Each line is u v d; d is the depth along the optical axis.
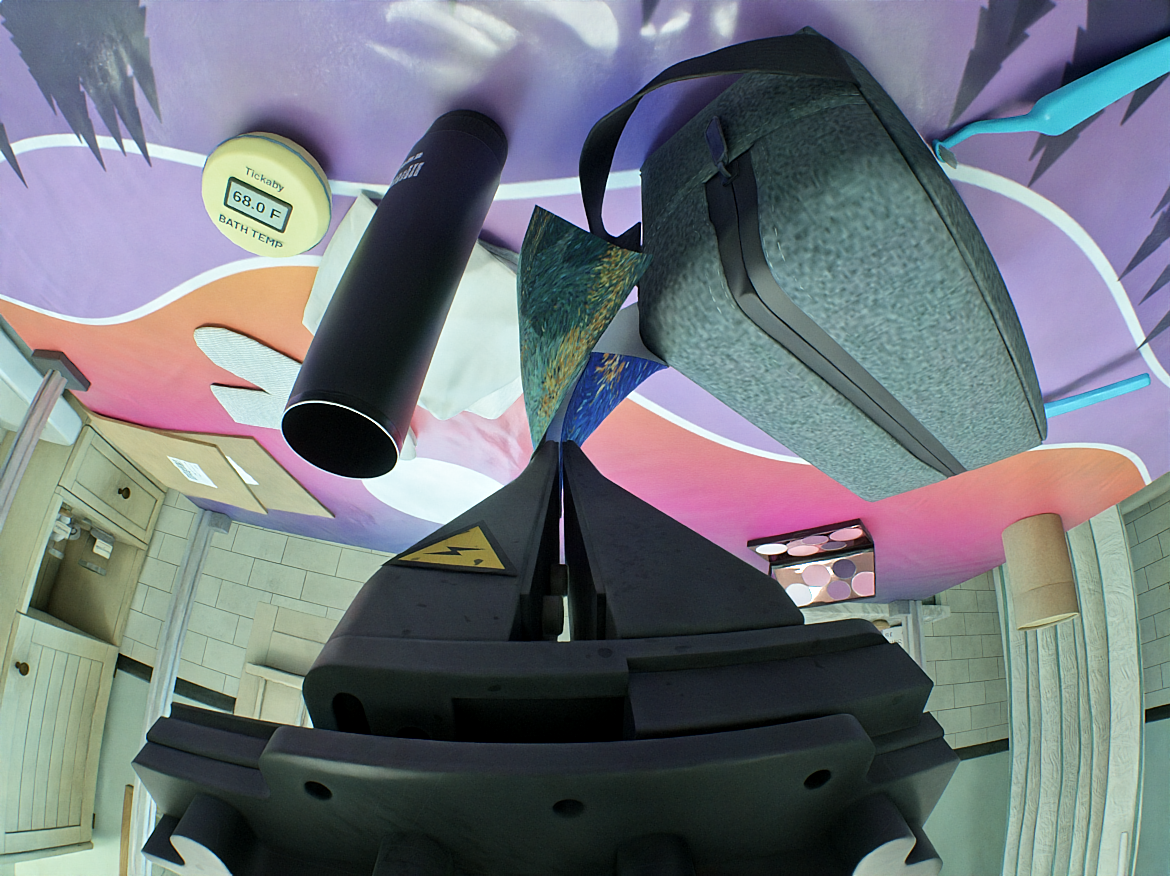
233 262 0.271
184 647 1.011
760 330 0.146
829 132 0.114
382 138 0.203
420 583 0.059
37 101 0.145
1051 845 0.581
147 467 0.585
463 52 0.168
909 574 0.678
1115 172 0.148
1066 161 0.156
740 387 0.168
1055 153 0.155
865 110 0.111
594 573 0.063
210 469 0.554
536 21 0.156
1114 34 0.096
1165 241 0.164
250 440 0.480
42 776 0.590
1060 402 0.286
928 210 0.102
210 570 1.116
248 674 1.022
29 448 0.341
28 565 0.666
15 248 0.238
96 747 0.795
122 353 0.362
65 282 0.277
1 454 0.744
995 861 0.987
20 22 0.101
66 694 0.729
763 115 0.137
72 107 0.157
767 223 0.124
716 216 0.139
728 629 0.051
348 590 1.168
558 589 0.089
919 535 0.546
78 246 0.247
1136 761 0.478
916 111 0.163
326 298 0.280
